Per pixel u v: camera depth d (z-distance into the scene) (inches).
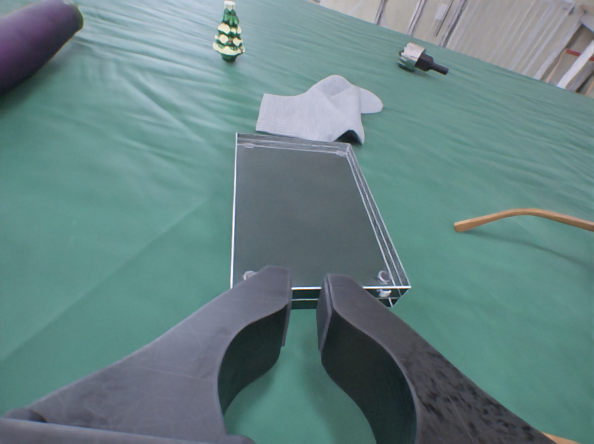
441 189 9.92
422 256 7.63
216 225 7.11
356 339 2.99
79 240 6.17
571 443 4.24
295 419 4.69
